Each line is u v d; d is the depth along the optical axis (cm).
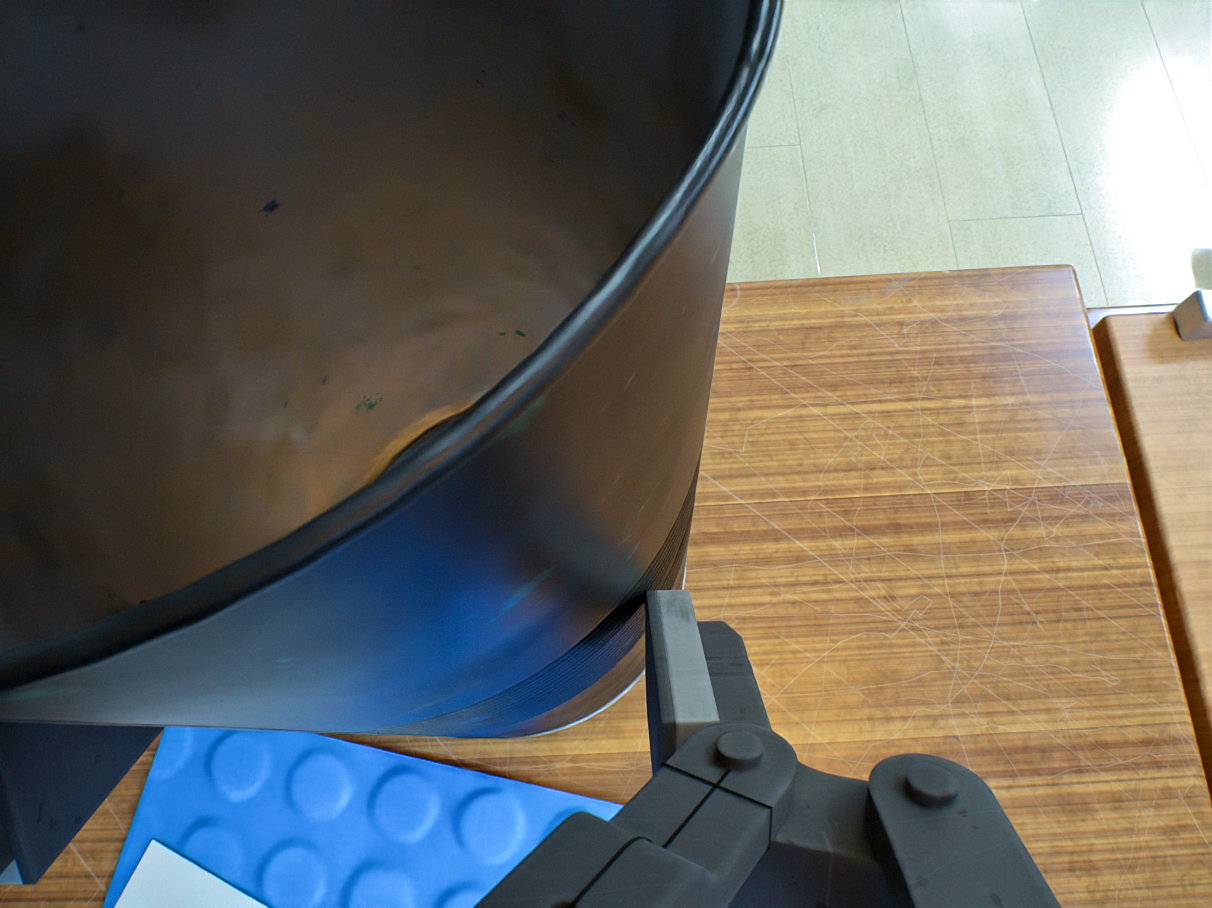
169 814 21.8
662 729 9.3
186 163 12.9
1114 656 22.2
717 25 7.1
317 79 12.7
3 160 10.5
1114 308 29.2
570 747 22.1
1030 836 20.8
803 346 25.8
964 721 21.8
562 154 13.4
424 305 19.3
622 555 8.8
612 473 6.3
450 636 6.5
